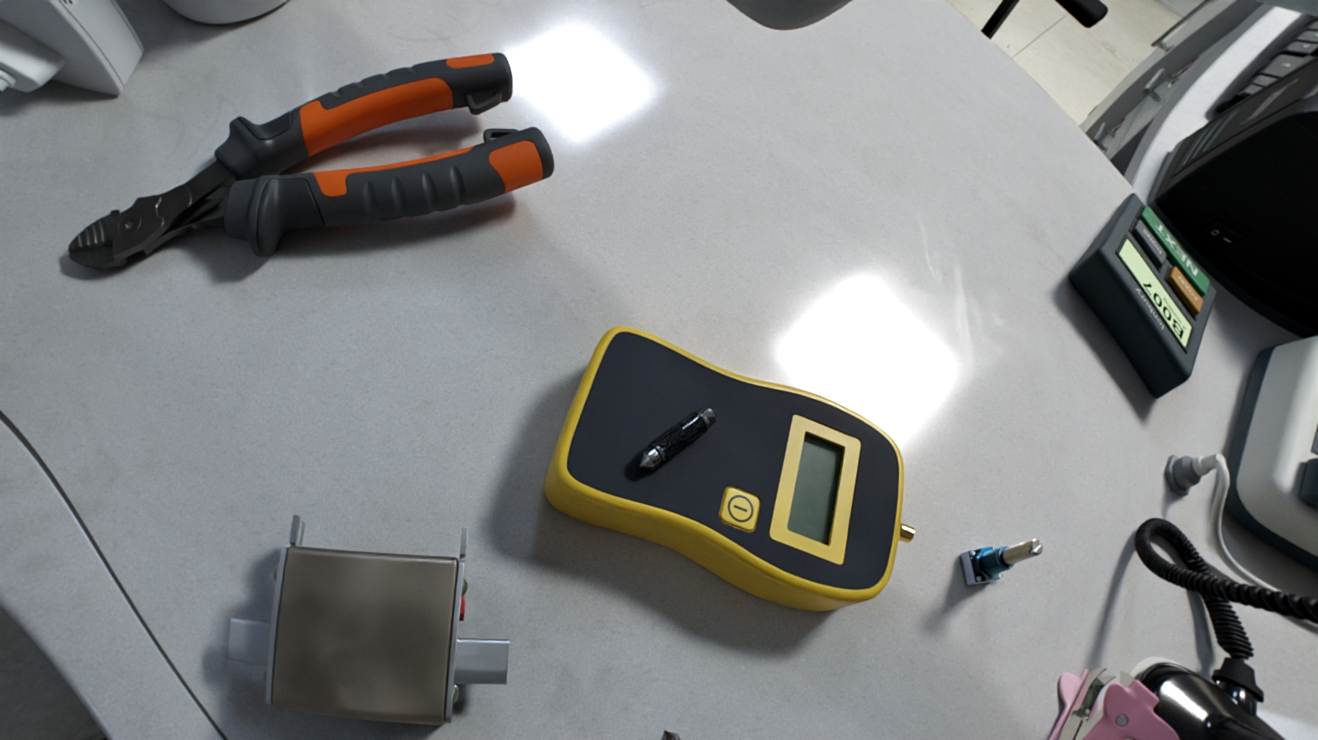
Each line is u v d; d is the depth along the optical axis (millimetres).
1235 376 382
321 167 272
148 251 234
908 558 266
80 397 209
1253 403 358
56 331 215
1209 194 415
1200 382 369
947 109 396
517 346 261
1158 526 298
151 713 178
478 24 327
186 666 187
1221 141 423
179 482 210
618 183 307
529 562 229
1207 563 309
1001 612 266
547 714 212
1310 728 281
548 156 268
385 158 281
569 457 218
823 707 233
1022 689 254
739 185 325
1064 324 346
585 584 231
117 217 229
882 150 363
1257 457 327
